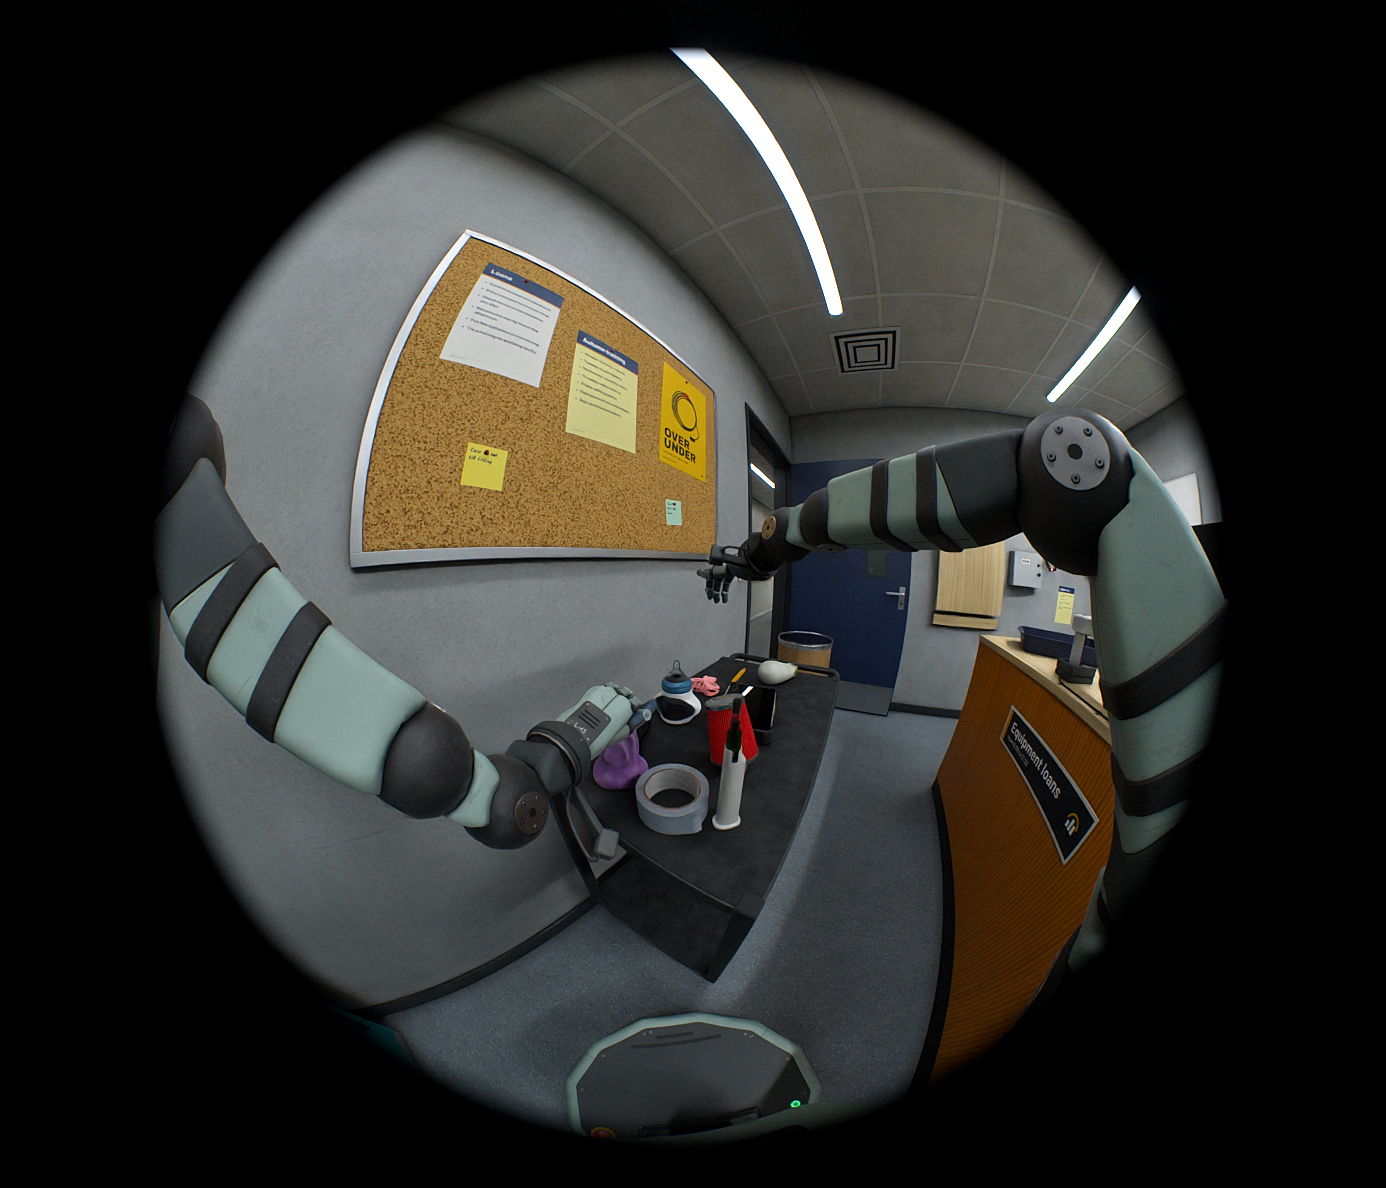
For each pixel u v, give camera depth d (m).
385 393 0.168
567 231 0.263
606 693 0.271
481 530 0.362
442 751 0.086
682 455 0.796
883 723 1.649
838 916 0.450
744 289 0.773
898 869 0.551
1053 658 0.388
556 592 0.513
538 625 0.483
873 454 1.704
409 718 0.081
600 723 0.237
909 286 0.445
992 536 0.100
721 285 0.761
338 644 0.054
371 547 0.214
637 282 0.513
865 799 1.001
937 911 0.283
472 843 0.313
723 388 1.019
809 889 0.601
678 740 0.521
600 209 0.277
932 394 1.158
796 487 2.004
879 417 1.601
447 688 0.332
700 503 0.906
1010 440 0.062
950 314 0.463
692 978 0.305
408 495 0.251
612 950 0.388
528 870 0.406
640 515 0.675
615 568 0.641
